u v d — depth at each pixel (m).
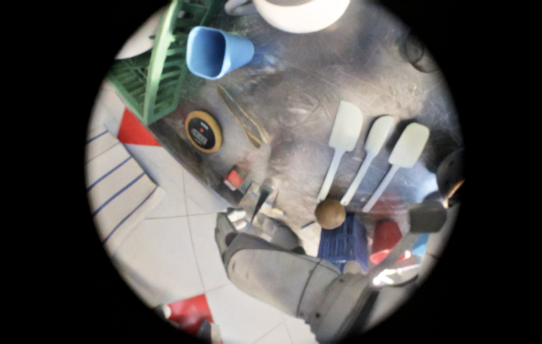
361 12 0.143
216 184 0.435
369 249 0.397
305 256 0.115
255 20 0.192
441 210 0.059
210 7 0.173
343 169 0.315
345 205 0.377
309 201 0.409
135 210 0.223
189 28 0.207
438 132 0.193
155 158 0.360
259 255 0.116
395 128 0.226
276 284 0.102
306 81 0.235
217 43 0.195
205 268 0.320
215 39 0.185
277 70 0.238
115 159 0.228
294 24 0.144
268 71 0.243
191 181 0.408
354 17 0.151
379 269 0.081
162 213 0.316
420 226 0.068
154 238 0.277
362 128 0.250
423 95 0.175
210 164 0.449
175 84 0.284
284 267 0.106
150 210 0.245
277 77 0.245
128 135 0.324
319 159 0.320
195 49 0.167
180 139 0.415
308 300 0.090
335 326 0.062
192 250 0.323
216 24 0.208
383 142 0.249
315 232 0.498
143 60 0.260
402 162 0.240
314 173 0.346
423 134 0.197
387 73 0.182
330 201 0.333
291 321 0.366
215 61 0.209
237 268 0.119
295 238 0.134
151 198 0.253
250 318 0.309
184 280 0.273
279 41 0.206
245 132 0.315
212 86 0.290
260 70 0.245
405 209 0.319
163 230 0.300
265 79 0.253
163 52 0.178
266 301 0.107
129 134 0.327
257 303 0.346
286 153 0.337
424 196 0.277
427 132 0.192
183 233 0.329
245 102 0.293
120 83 0.255
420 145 0.209
